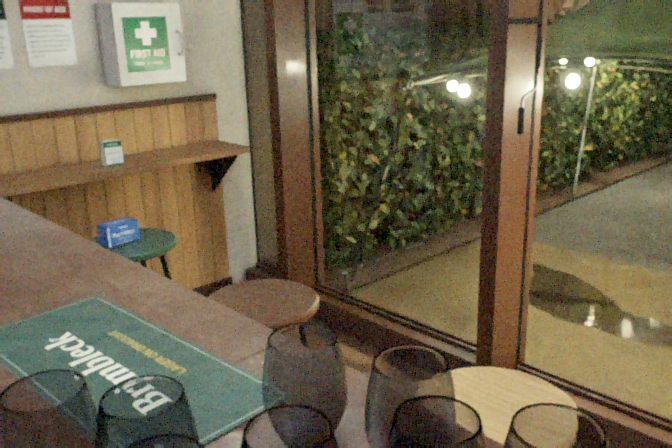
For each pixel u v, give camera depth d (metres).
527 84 2.405
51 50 2.944
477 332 2.646
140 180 3.363
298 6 3.186
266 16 3.141
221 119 3.623
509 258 2.563
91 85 3.098
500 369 1.537
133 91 3.245
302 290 2.013
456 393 1.450
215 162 3.576
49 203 3.065
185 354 0.954
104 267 1.309
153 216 3.446
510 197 2.479
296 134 3.335
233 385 0.870
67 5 2.953
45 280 1.251
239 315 1.081
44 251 1.411
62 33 2.962
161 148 3.400
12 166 2.923
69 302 1.150
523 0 2.281
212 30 3.478
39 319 1.081
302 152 3.386
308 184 3.458
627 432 2.384
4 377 0.913
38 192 3.021
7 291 1.205
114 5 2.934
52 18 2.921
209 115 3.557
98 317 1.082
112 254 1.381
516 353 2.754
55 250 1.415
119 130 3.227
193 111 3.486
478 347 2.660
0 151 2.878
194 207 3.608
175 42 3.168
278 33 3.136
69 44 2.991
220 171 3.561
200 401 0.836
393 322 3.217
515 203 2.512
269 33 3.154
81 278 1.256
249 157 3.804
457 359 2.892
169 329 1.039
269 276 3.832
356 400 0.833
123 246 2.461
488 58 2.332
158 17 3.084
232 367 0.915
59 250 1.414
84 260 1.351
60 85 3.002
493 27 2.291
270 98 3.259
